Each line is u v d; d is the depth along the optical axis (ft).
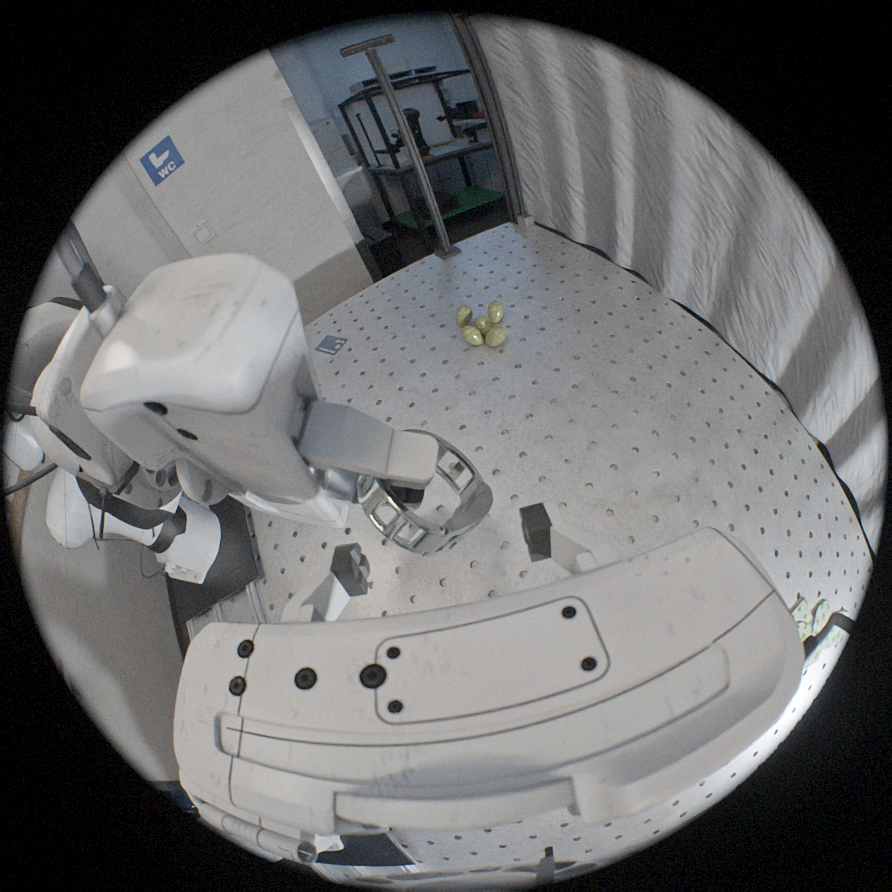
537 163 2.152
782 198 0.545
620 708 0.174
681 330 1.814
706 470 1.386
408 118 4.273
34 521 1.784
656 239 1.715
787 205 0.545
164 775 1.406
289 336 0.255
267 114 1.961
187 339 0.168
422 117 5.536
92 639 2.059
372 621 0.300
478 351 2.129
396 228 7.962
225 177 2.393
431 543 0.464
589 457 1.612
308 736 0.198
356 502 0.575
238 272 0.192
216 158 2.090
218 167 2.215
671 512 1.361
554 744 0.167
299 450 0.361
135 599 3.540
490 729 0.192
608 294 2.131
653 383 1.698
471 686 0.222
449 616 0.288
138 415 0.246
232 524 1.897
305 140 2.571
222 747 0.173
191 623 1.645
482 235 2.914
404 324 2.458
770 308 1.146
